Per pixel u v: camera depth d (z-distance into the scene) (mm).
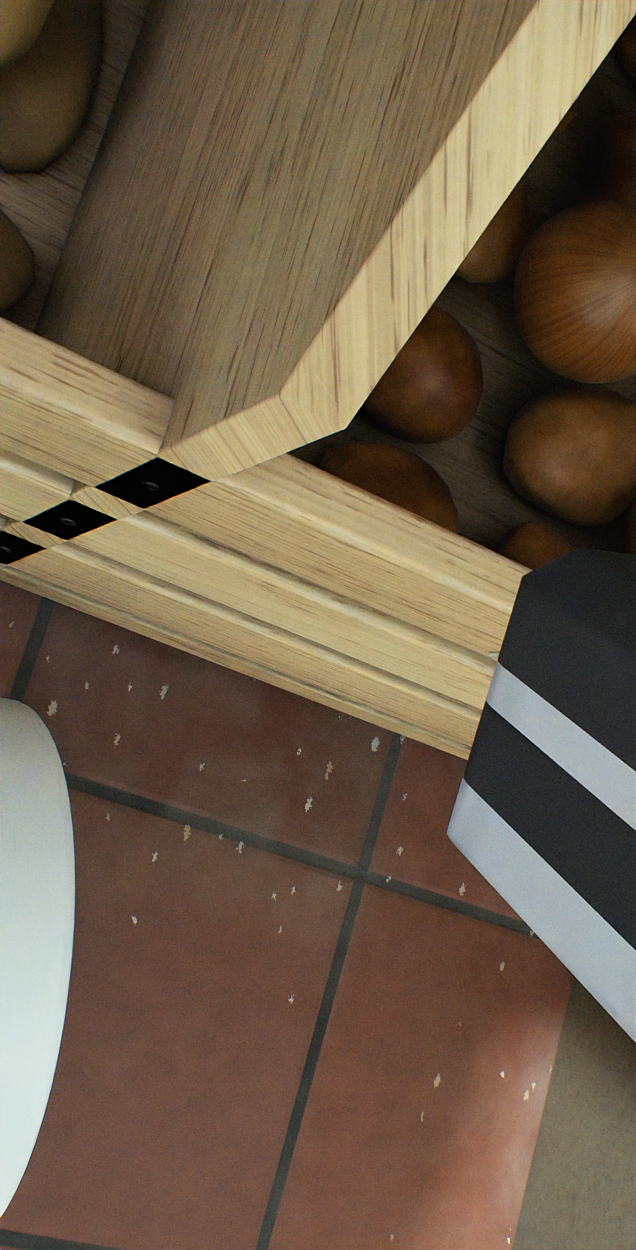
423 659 487
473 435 641
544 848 59
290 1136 687
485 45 270
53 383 341
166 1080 657
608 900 55
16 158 525
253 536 401
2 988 421
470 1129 739
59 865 442
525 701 62
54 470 391
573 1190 723
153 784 664
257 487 367
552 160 676
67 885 441
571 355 564
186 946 667
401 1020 723
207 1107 666
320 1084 697
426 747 742
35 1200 623
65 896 439
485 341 648
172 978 662
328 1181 696
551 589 61
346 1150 702
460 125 269
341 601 454
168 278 403
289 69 374
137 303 423
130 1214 644
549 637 60
